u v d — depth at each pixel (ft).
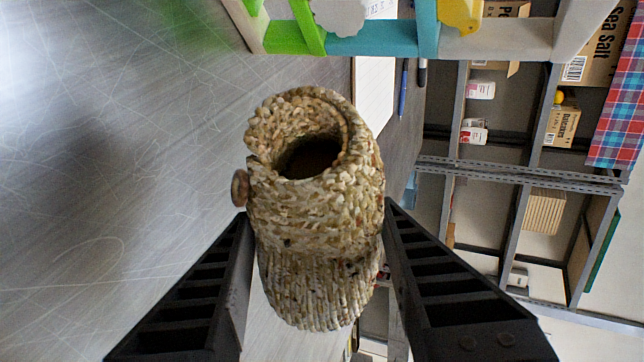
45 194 0.492
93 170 0.550
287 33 0.829
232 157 0.862
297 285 0.535
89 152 0.540
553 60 0.682
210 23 0.732
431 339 0.361
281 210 0.491
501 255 10.223
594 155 6.809
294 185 0.469
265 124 0.507
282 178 0.488
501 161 8.989
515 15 6.258
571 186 7.246
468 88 7.286
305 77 1.151
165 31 0.634
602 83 6.430
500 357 0.338
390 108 2.225
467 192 9.701
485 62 6.769
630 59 5.932
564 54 0.664
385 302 12.799
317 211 0.480
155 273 0.693
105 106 0.552
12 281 0.470
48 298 0.515
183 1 0.661
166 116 0.663
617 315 9.983
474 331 0.362
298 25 0.830
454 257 0.450
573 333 10.763
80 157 0.528
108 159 0.570
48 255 0.507
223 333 0.413
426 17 0.663
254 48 0.854
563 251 9.599
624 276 9.368
